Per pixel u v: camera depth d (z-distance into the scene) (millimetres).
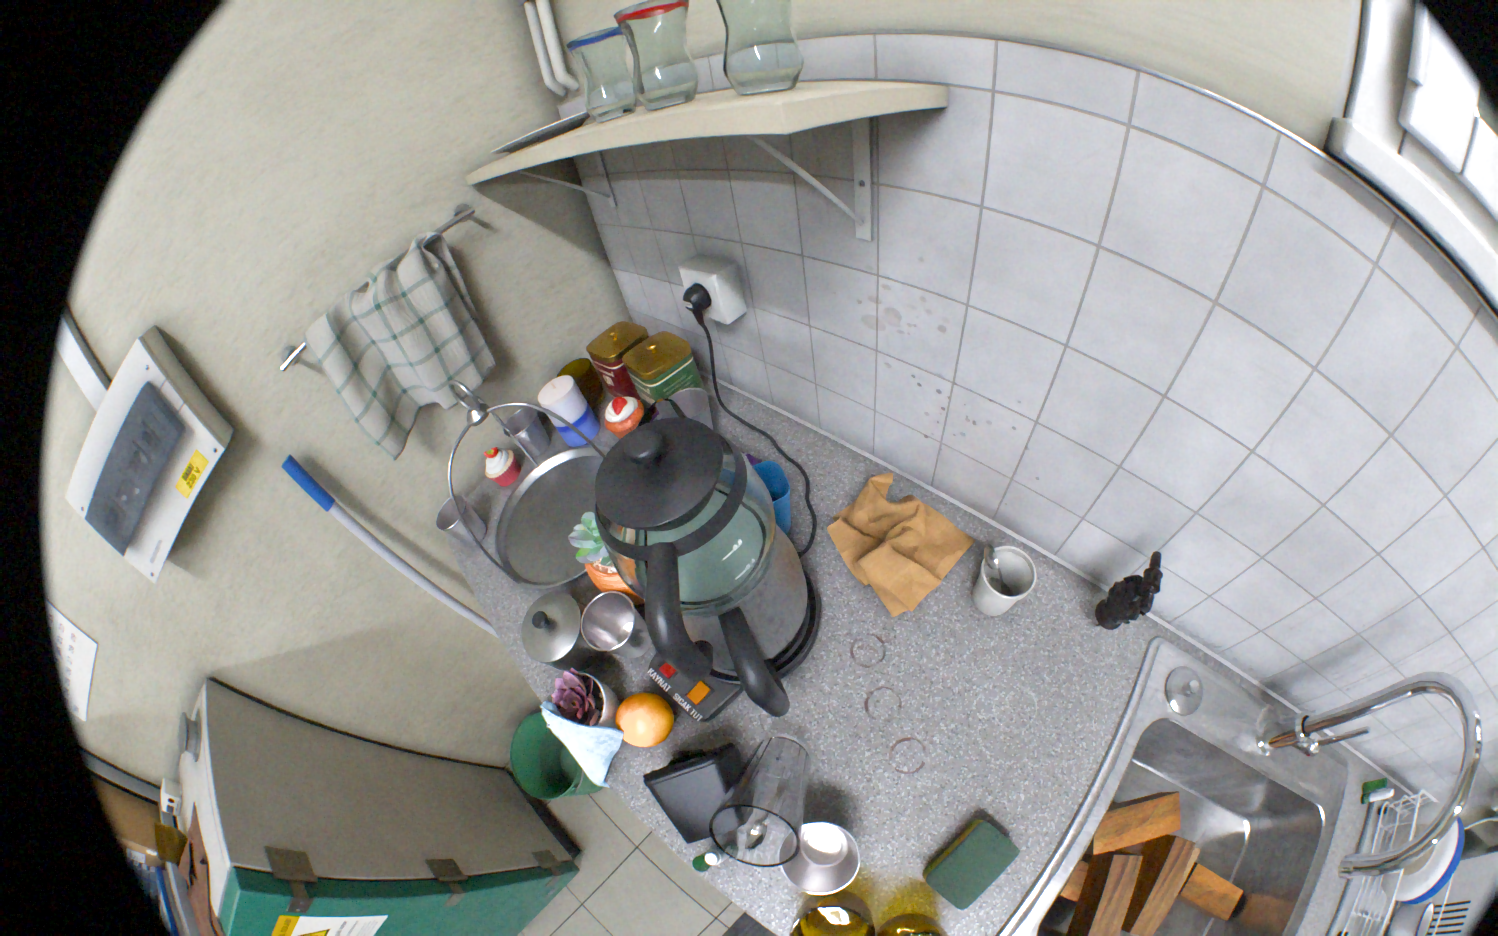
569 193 575
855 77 254
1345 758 270
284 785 254
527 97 398
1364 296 115
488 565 599
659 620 229
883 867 359
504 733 1026
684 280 548
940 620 516
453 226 443
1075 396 366
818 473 654
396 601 617
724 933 868
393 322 383
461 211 434
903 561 492
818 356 569
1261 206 143
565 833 1030
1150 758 484
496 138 408
